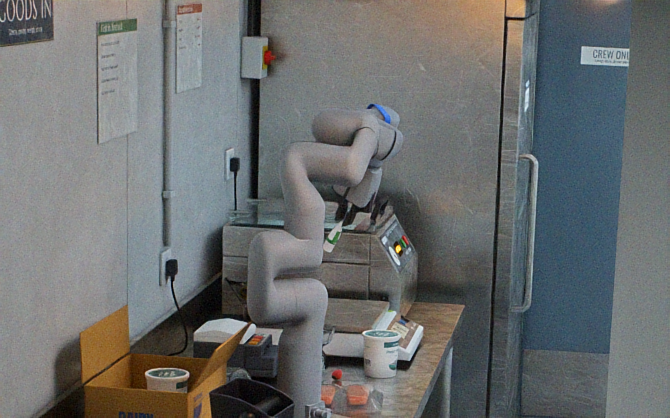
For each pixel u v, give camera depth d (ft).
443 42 16.727
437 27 16.698
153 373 12.059
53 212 11.164
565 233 23.150
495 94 16.811
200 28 14.741
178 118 14.236
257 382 11.360
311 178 11.816
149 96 13.302
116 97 12.374
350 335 14.095
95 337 11.571
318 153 11.747
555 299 23.370
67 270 11.533
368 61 16.818
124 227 12.838
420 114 16.905
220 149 15.846
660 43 5.000
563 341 23.498
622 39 22.506
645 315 5.190
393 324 14.638
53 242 11.203
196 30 14.605
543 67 22.657
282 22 16.785
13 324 10.535
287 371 11.962
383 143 12.592
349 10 16.716
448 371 16.692
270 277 11.627
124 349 12.198
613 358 5.227
